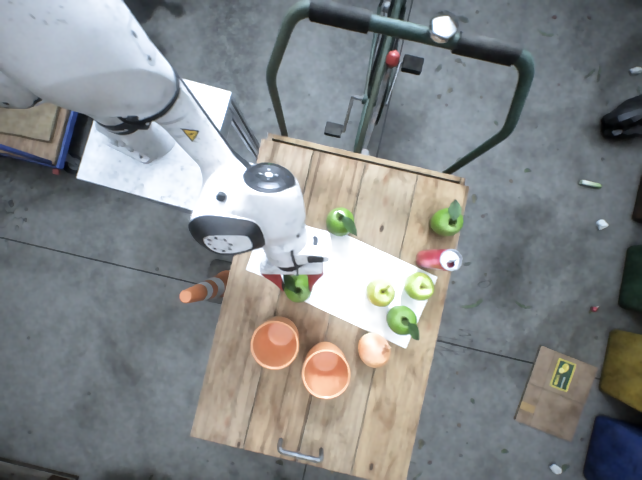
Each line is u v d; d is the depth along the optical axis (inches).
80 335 55.83
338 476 54.90
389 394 25.17
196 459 55.04
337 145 56.96
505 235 56.34
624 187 56.61
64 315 55.96
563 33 57.63
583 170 56.73
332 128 49.01
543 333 55.71
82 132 57.12
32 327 55.89
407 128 57.05
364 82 57.37
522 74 16.11
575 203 56.52
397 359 25.26
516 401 55.30
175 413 55.32
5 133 48.89
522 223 56.41
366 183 25.77
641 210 54.66
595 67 57.40
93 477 54.96
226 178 14.03
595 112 57.10
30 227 56.52
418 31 15.37
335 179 25.79
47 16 5.72
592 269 56.10
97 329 55.86
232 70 57.48
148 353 55.70
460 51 15.67
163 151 26.56
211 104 27.11
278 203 11.82
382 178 25.78
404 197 25.73
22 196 56.73
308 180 25.79
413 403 25.14
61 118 49.10
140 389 55.48
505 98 57.22
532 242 56.29
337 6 15.18
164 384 55.50
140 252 56.33
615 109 52.69
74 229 56.50
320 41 57.65
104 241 56.41
